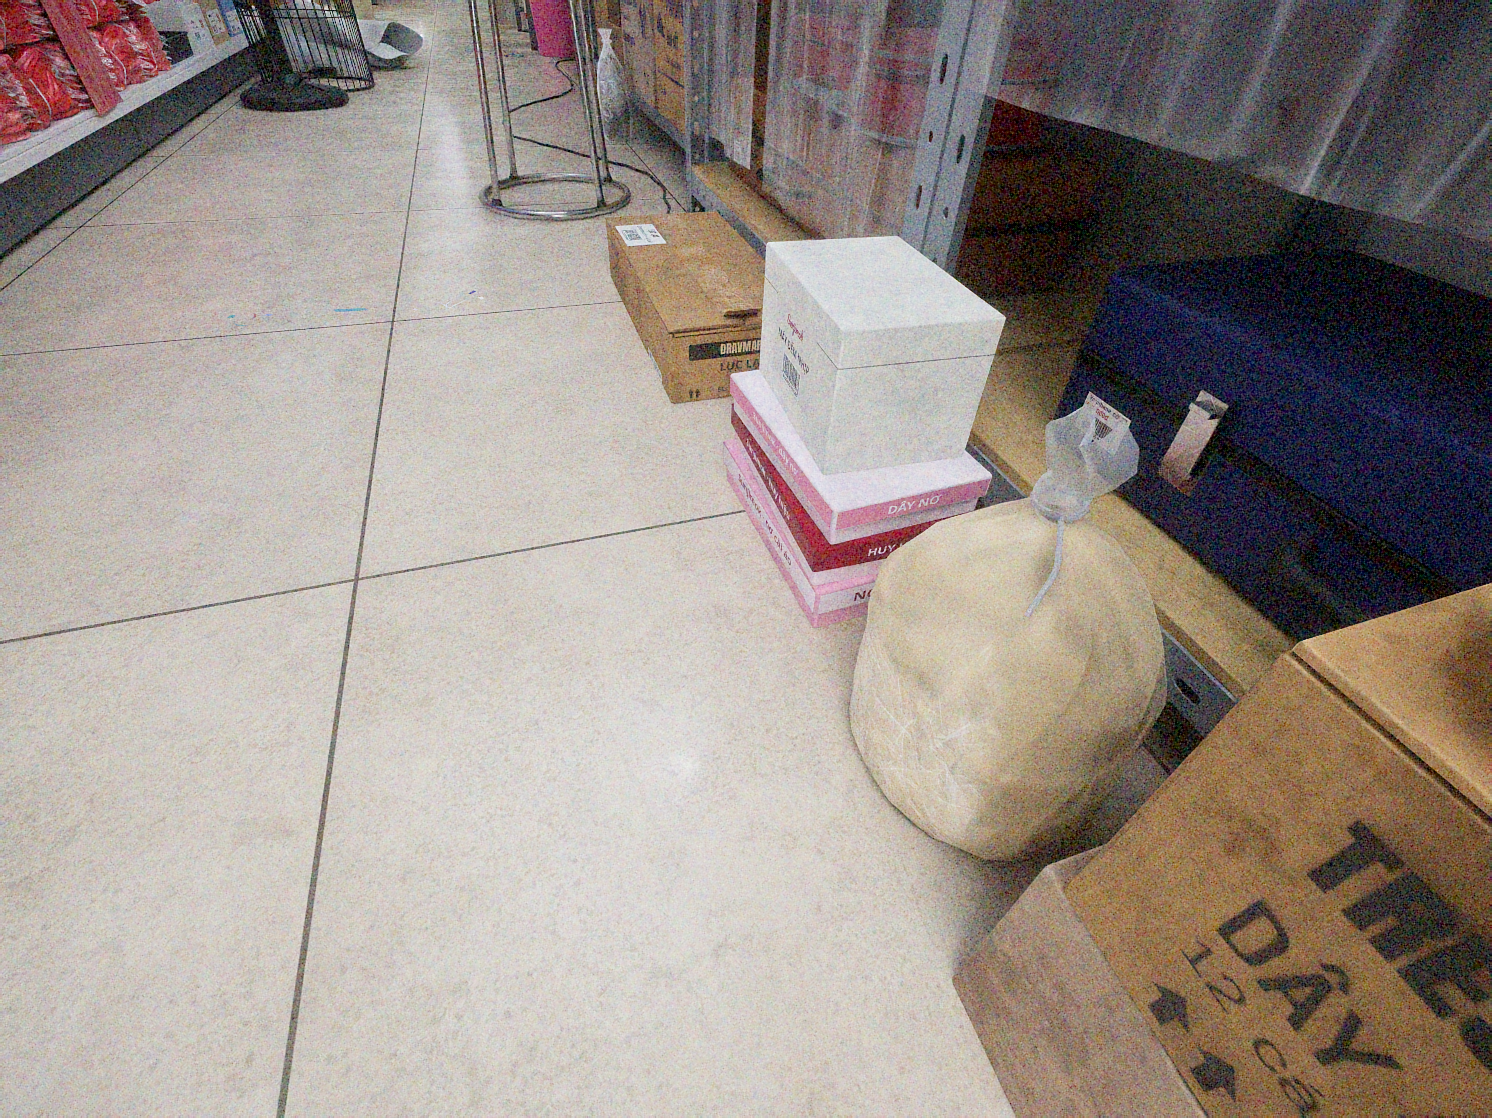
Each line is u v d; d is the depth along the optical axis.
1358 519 0.393
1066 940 0.280
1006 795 0.380
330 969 0.389
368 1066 0.356
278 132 1.963
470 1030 0.369
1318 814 0.169
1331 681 0.160
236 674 0.539
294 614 0.588
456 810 0.462
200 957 0.391
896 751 0.438
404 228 1.368
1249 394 0.440
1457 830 0.141
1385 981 0.161
